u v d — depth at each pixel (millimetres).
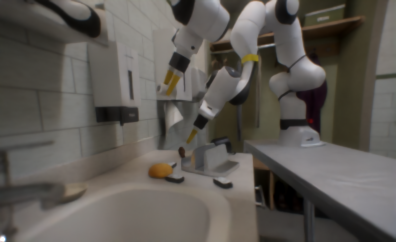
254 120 2302
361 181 550
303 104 979
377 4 1517
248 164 705
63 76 546
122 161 758
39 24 439
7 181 347
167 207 476
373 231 367
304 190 566
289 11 800
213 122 2240
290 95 1020
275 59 2172
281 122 1026
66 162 544
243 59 838
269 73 2203
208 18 555
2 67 428
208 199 418
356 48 1717
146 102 961
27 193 307
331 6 2001
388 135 1473
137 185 509
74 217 401
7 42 439
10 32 445
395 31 1417
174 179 545
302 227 1734
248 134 2339
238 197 451
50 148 512
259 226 1739
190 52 686
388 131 1471
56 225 370
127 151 787
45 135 501
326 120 2104
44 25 442
